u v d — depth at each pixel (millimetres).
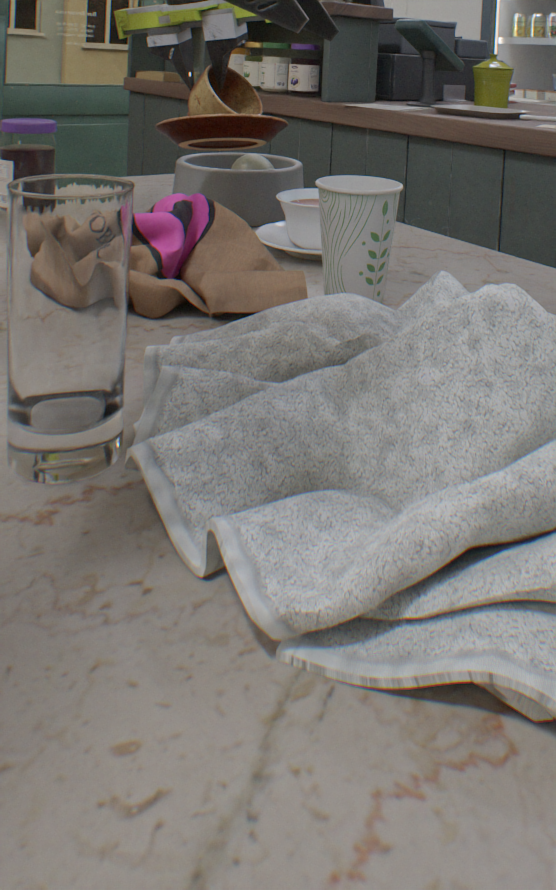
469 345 366
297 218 808
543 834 198
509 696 239
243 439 356
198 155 1067
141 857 186
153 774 212
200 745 223
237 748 223
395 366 382
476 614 263
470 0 4239
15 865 181
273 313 536
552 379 361
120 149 3881
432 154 1324
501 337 366
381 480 365
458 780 215
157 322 594
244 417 365
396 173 1390
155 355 463
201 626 274
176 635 269
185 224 654
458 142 1277
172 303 604
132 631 269
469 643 249
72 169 3715
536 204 1154
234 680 250
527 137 1149
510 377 358
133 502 352
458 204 1273
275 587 269
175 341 529
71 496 353
